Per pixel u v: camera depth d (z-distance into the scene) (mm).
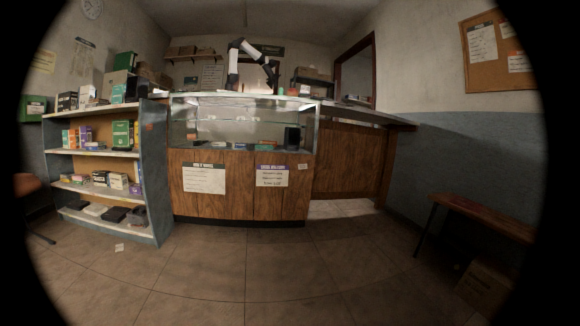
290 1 1689
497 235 447
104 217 718
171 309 448
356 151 1462
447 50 756
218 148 1061
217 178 1050
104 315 284
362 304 553
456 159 818
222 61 2750
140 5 1307
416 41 1034
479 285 346
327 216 1450
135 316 350
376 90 1758
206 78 2768
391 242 1017
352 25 2041
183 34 2415
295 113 1578
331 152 1428
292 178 1122
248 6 1817
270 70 1202
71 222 659
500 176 485
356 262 851
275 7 1845
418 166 1191
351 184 1524
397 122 1262
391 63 1434
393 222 1309
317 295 631
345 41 2371
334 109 1171
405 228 1188
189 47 2385
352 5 1569
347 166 1479
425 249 870
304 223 1250
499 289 244
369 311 508
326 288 672
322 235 1152
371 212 1531
